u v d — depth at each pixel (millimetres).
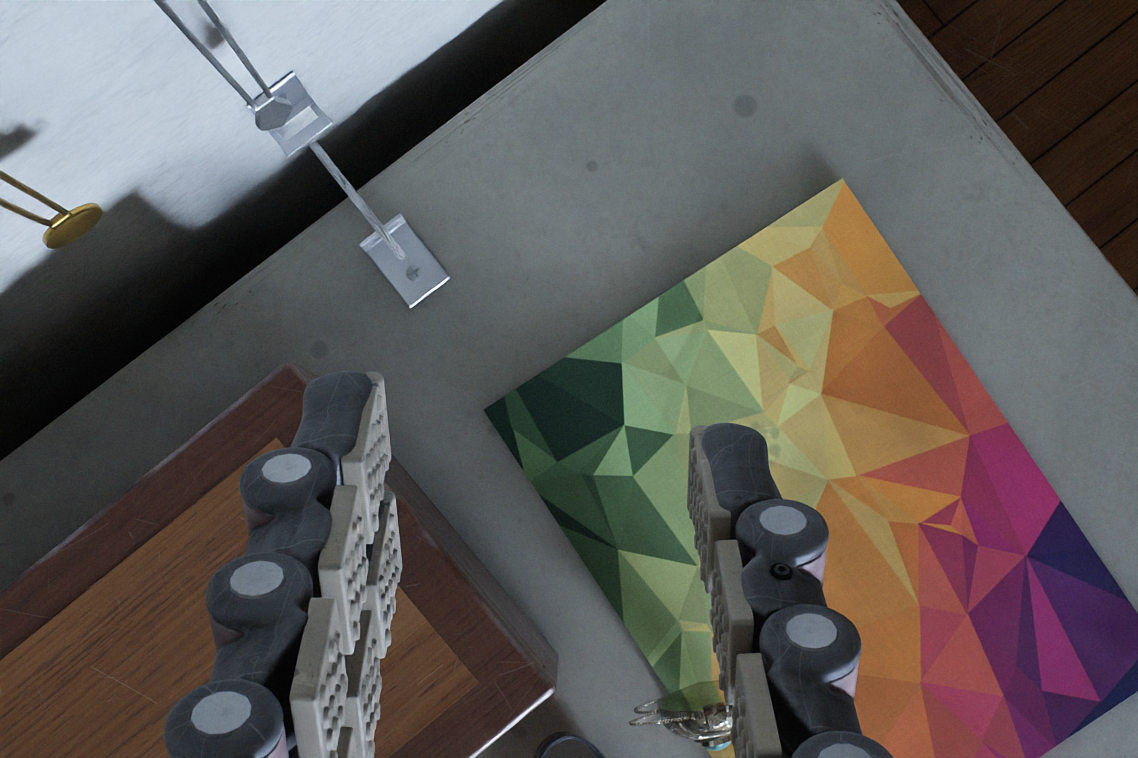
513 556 719
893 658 715
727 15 738
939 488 720
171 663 600
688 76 736
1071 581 718
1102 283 731
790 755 219
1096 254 732
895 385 723
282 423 607
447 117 861
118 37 497
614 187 732
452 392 724
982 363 728
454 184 731
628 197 731
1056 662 715
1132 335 730
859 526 719
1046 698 714
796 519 247
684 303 725
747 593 234
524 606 718
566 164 732
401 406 724
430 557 604
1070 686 715
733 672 235
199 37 540
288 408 607
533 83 735
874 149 734
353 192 665
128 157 592
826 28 738
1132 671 715
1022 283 731
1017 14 1618
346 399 254
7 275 614
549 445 719
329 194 834
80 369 802
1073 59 1616
